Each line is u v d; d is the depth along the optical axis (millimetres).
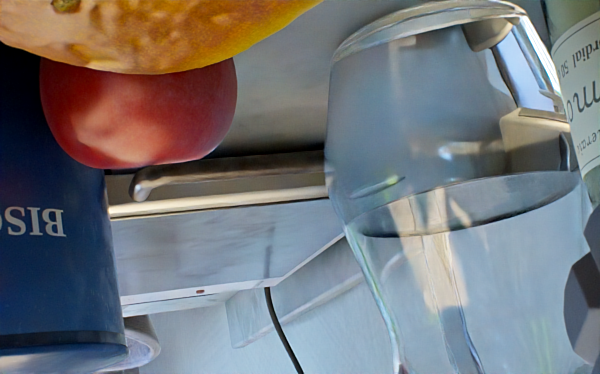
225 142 530
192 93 309
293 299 888
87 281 348
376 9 389
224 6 234
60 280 335
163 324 1818
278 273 791
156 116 305
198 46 247
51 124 318
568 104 295
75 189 355
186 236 586
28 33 228
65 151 326
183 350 1640
